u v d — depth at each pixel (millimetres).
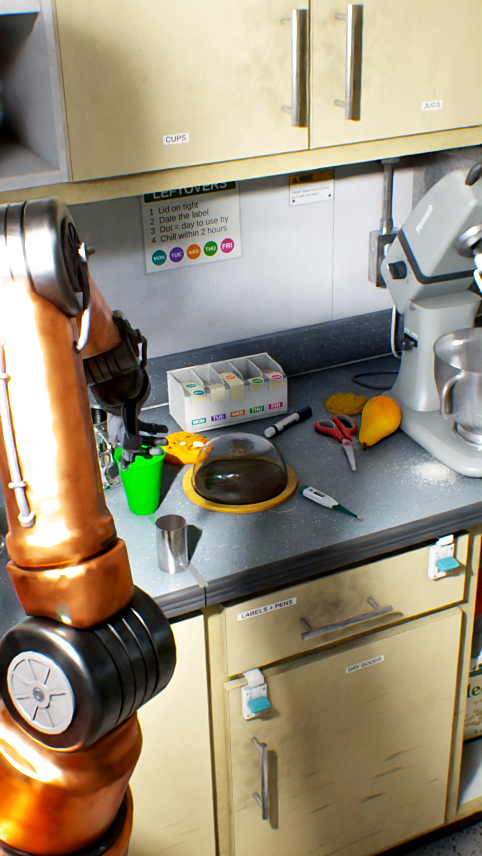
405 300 2001
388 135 1766
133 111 1570
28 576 818
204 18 1557
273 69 1634
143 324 2104
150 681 854
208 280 2124
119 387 1159
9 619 1551
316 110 1693
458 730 2089
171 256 2066
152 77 1561
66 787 850
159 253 2053
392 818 2084
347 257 2240
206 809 1851
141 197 1992
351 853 2075
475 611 2135
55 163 1593
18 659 828
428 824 2142
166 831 1832
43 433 803
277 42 1619
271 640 1751
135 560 1675
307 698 1843
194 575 1632
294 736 1869
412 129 1781
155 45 1543
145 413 2138
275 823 1943
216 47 1583
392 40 1699
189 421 2033
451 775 2139
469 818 2320
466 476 1873
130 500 1781
